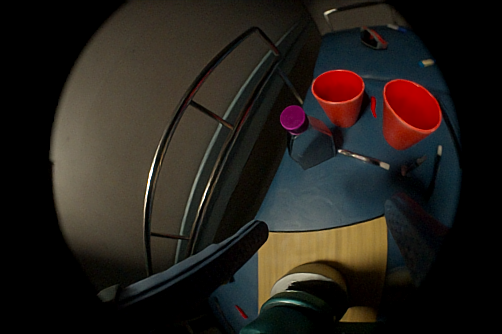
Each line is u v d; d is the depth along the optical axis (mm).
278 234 219
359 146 172
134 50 83
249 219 539
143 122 182
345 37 229
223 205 388
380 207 111
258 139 446
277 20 299
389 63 101
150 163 220
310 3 289
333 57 264
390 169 114
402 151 97
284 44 359
